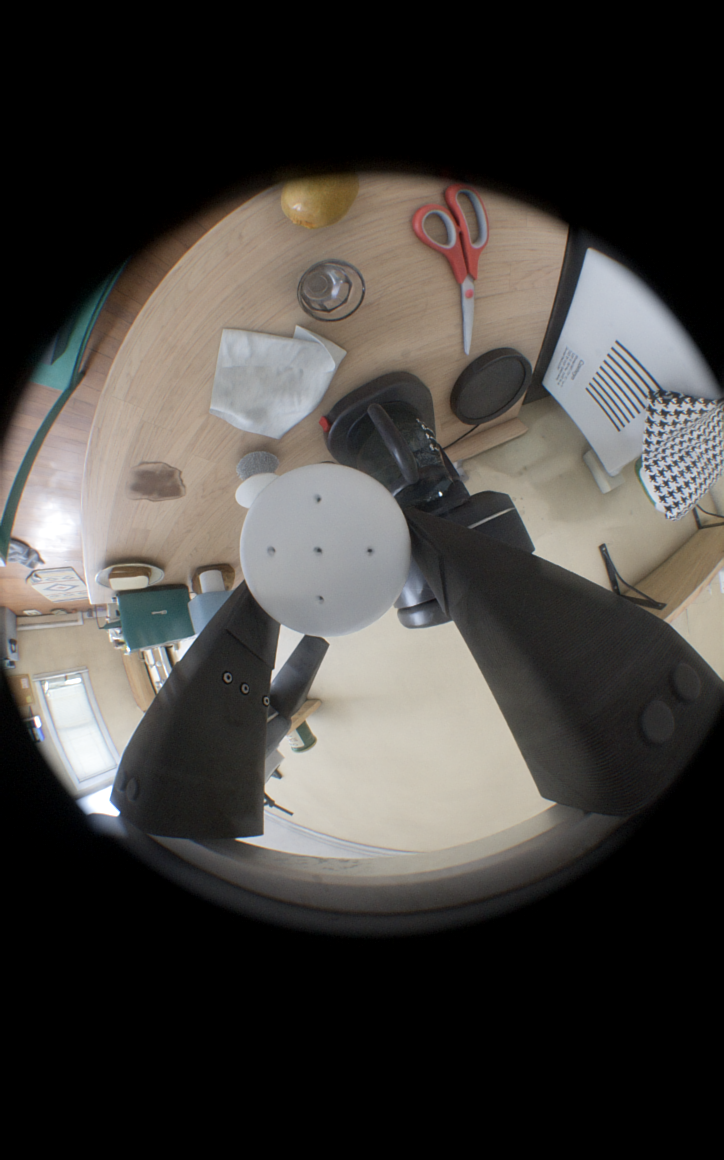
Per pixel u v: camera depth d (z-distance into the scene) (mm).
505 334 164
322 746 602
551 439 386
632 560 297
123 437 114
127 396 85
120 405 86
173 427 150
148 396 101
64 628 941
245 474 267
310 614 57
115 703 1238
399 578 55
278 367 155
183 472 215
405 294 110
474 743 423
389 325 145
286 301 92
